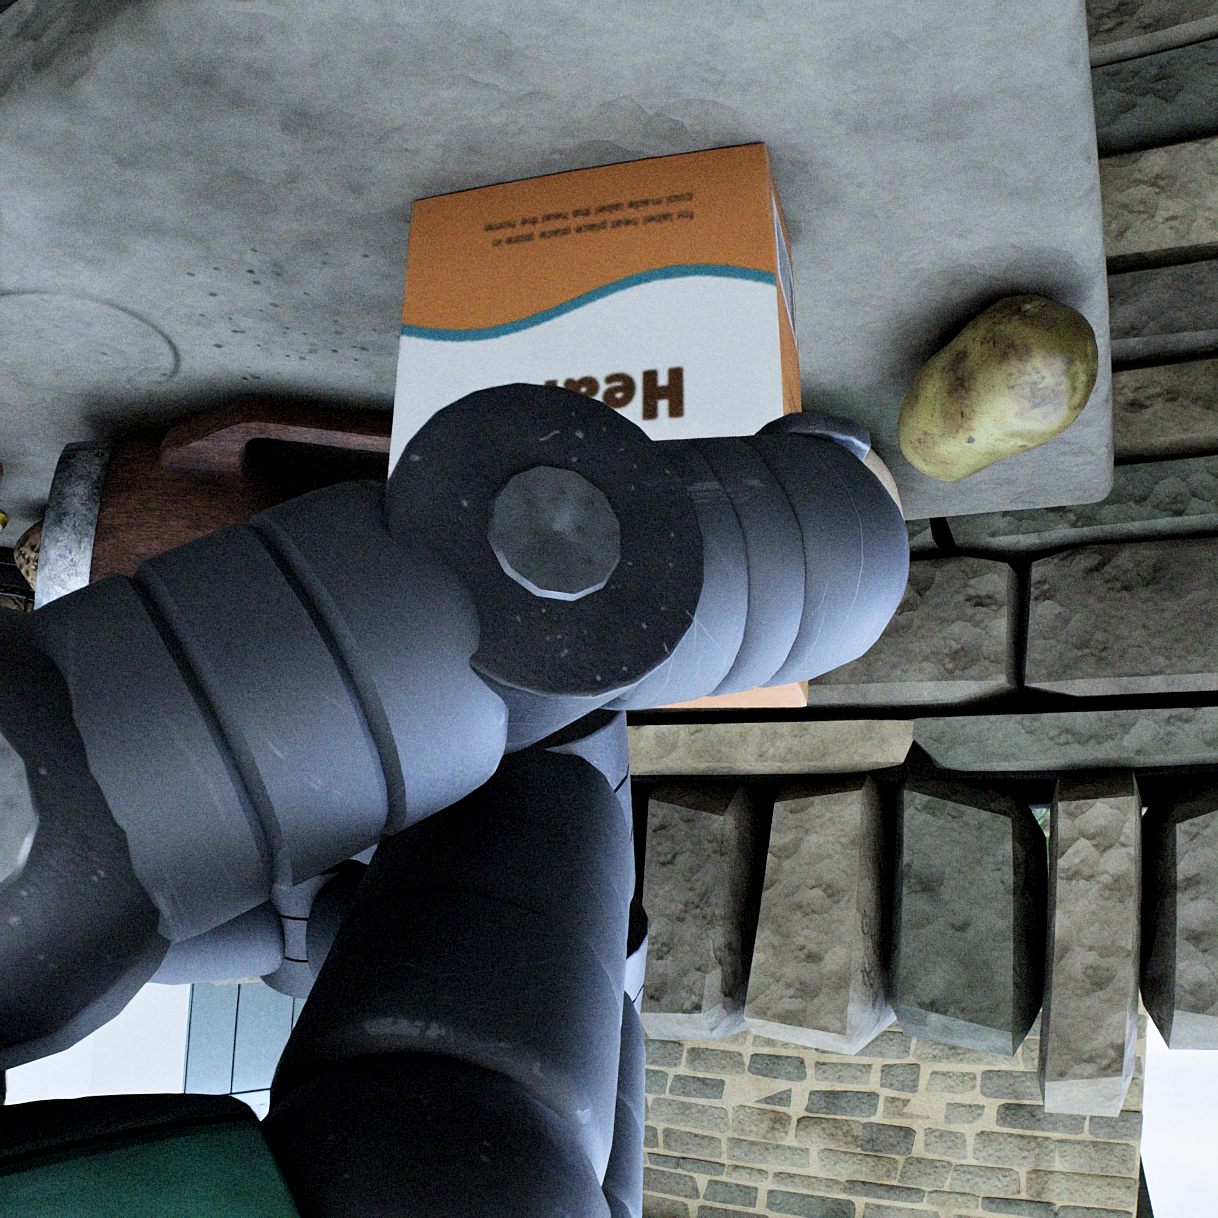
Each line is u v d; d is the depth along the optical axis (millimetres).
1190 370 497
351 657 65
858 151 268
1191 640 471
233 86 269
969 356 320
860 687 569
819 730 588
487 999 64
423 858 80
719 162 275
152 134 290
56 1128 54
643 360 273
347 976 69
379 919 74
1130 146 536
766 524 77
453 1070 59
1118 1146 3328
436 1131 54
